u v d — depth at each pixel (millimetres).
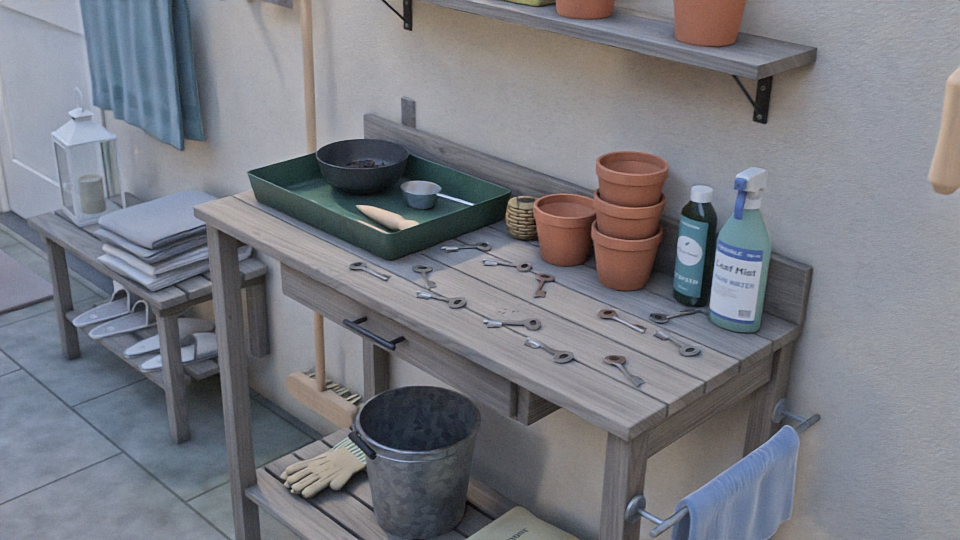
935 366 1670
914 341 1683
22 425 3042
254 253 3007
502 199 2142
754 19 1718
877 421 1770
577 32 1769
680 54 1641
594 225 1900
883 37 1580
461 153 2259
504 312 1820
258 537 2567
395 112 2406
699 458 2065
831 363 1800
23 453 2923
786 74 1706
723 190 1852
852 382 1782
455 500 2327
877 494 1809
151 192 3336
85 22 3085
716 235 1873
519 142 2162
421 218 2169
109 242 2845
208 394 3206
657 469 2152
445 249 2046
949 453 1695
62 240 3068
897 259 1664
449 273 1952
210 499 2760
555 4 1902
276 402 3161
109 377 3281
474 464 2572
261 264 2947
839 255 1732
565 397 1590
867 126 1636
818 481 1886
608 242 1856
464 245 2064
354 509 2427
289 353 3029
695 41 1649
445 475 2266
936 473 1721
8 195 4394
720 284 1758
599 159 1859
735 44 1663
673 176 1918
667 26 1765
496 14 1885
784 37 1691
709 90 1815
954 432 1679
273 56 2673
